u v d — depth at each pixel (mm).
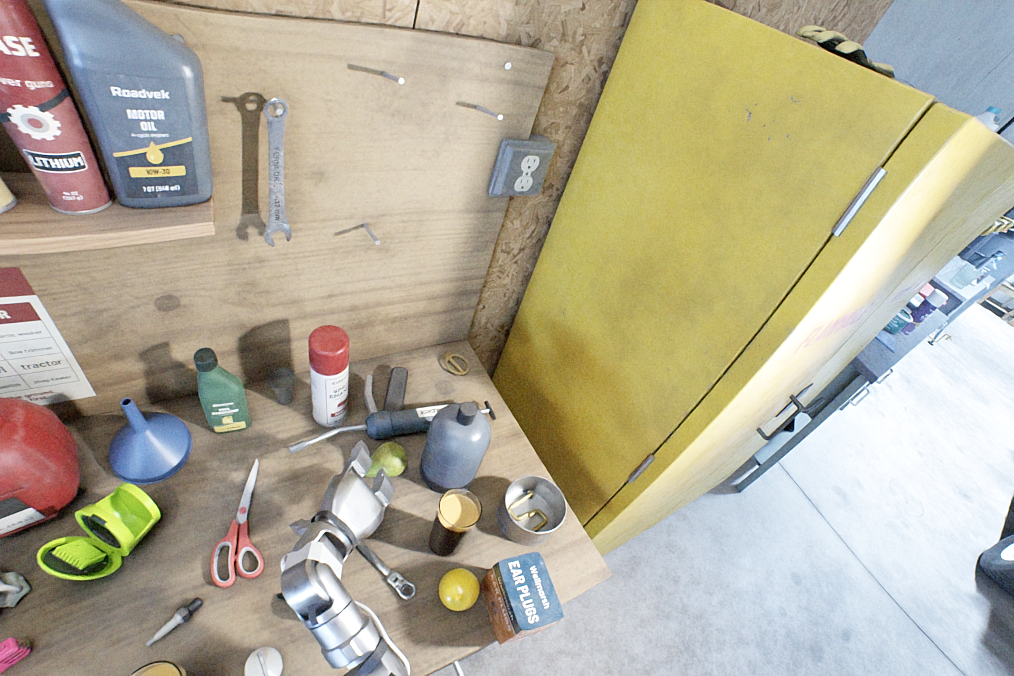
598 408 918
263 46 449
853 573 1863
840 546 1961
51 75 322
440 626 616
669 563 1704
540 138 765
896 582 1886
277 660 506
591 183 824
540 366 1065
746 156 565
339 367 704
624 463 878
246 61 451
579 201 860
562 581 717
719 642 1500
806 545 1919
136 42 328
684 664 1416
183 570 556
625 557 1682
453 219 790
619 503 908
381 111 585
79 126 354
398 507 735
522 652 1337
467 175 737
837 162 467
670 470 815
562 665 1334
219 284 637
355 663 425
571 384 979
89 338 571
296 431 775
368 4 497
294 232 648
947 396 3422
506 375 1202
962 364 4036
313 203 632
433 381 947
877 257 543
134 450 607
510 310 1118
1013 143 2637
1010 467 2903
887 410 2958
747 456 1666
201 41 413
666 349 747
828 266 502
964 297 2558
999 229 2789
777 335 576
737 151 574
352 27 484
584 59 708
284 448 745
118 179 391
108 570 512
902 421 2916
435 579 666
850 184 460
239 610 546
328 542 500
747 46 523
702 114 606
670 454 774
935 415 3125
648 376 791
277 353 797
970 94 1636
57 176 359
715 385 677
